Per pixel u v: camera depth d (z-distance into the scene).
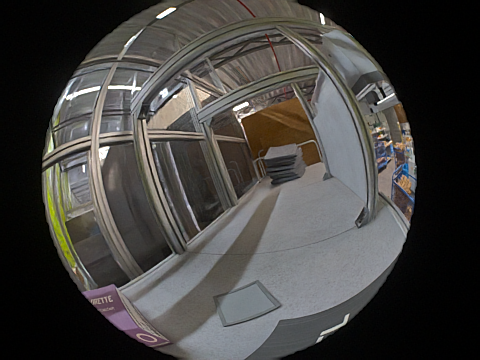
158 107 1.048
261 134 1.371
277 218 0.366
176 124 1.075
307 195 0.427
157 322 0.054
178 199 1.127
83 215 0.527
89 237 0.506
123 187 0.747
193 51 0.189
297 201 0.420
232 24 0.130
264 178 1.249
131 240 0.671
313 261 0.144
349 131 0.170
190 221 1.120
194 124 0.910
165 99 0.990
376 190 0.102
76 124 1.151
